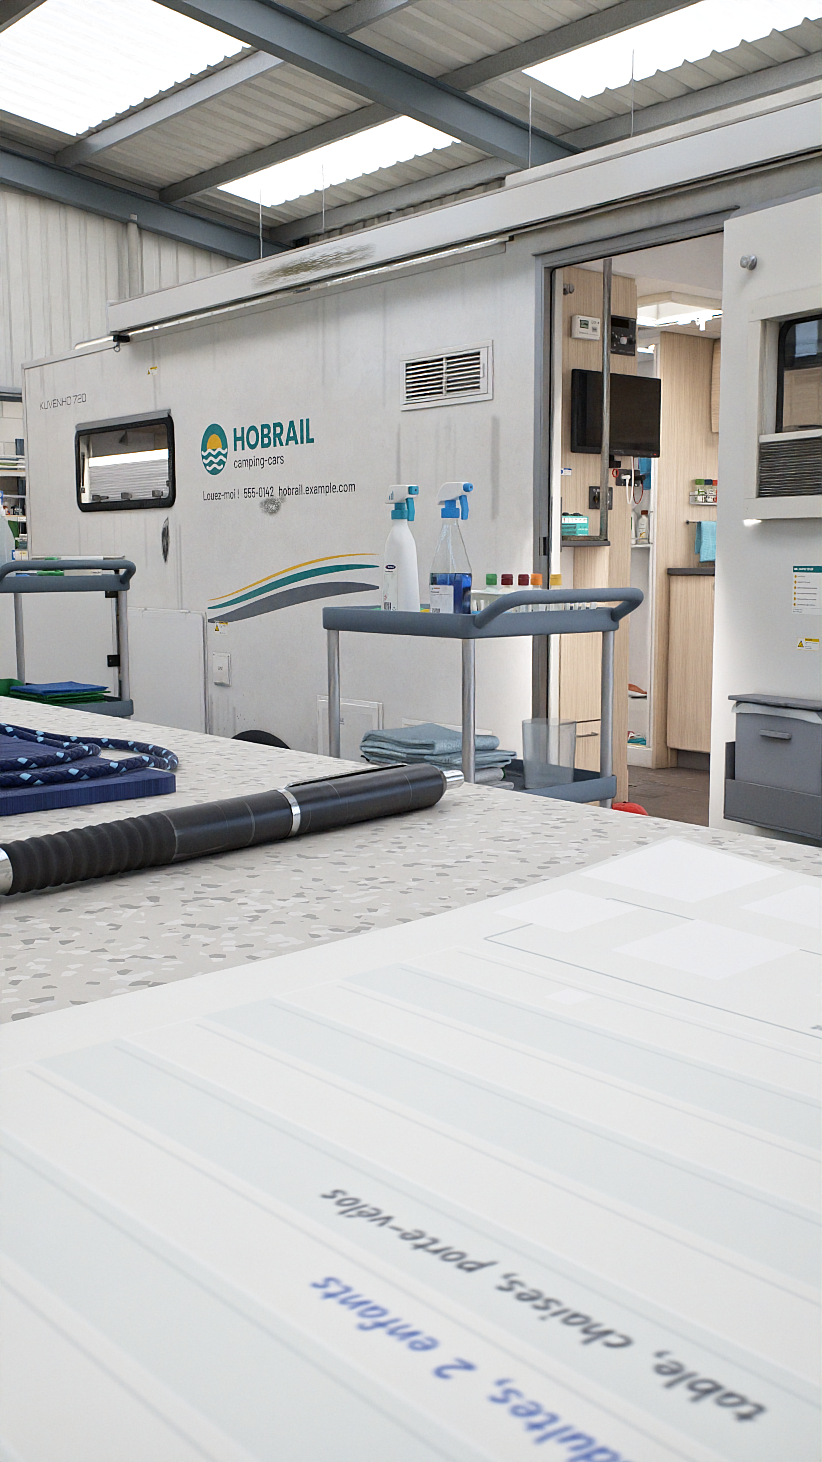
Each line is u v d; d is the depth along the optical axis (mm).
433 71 10388
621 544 4971
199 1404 92
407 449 4935
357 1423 90
